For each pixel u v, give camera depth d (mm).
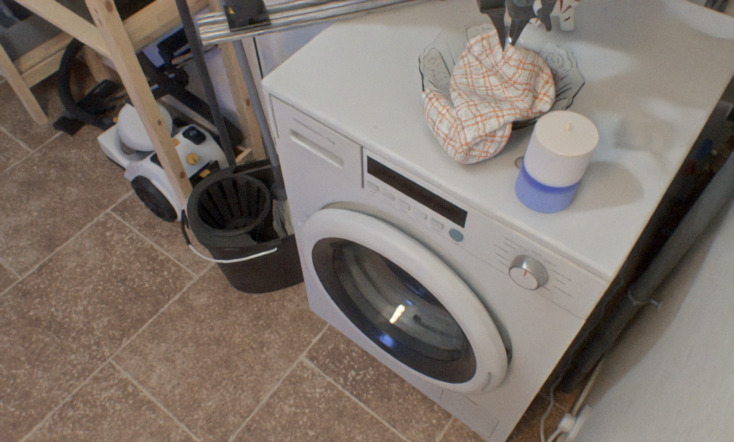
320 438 1410
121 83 2151
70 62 2005
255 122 1652
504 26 699
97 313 1623
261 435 1418
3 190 1892
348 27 992
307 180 1065
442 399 1385
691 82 890
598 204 758
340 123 859
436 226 867
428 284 912
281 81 915
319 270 1200
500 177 789
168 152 1430
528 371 1013
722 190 798
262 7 958
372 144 835
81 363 1538
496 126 729
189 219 1447
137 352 1552
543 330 892
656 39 952
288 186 1137
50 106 2120
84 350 1560
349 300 1246
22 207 1849
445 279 897
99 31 1167
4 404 1479
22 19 2082
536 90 788
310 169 1028
